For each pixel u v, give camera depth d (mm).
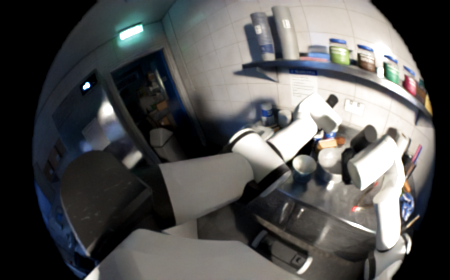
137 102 3301
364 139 143
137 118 3492
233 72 1072
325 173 486
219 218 1389
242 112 1367
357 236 319
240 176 195
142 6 405
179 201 126
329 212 391
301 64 424
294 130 269
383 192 116
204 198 148
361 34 186
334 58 329
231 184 180
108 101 674
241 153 239
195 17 771
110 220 52
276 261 762
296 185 545
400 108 214
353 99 513
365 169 131
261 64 559
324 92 651
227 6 555
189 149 2668
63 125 307
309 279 589
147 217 90
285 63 473
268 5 420
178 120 2642
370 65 207
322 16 285
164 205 113
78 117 453
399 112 233
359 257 354
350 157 213
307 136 270
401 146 231
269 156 222
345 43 242
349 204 370
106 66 780
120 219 59
